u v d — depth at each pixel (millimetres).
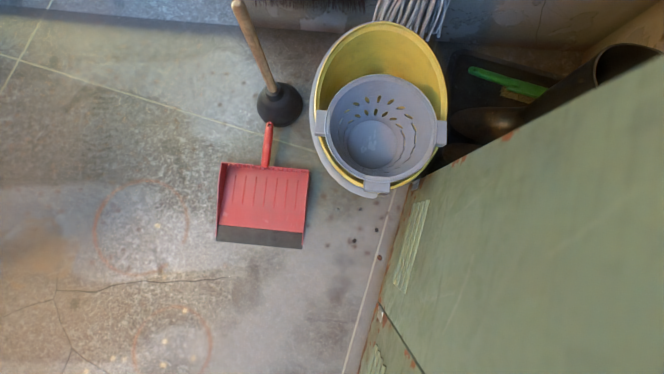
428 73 676
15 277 821
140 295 810
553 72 920
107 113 904
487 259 306
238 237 834
